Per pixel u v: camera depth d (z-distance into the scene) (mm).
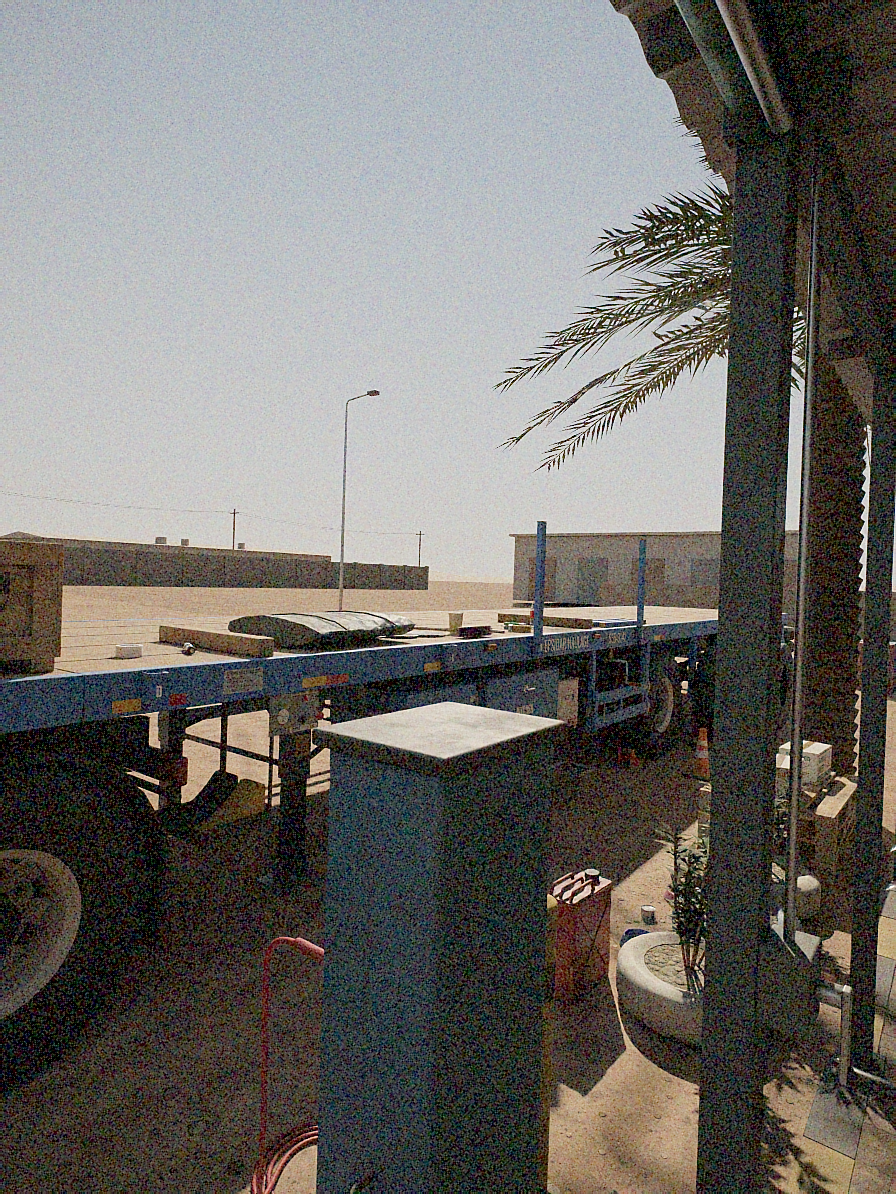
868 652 2615
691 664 7911
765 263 1072
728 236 5164
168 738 4693
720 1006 1097
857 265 1754
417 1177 1192
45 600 2463
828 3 1231
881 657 2590
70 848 2452
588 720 5859
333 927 1324
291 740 3938
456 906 1218
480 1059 1296
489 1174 1335
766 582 1065
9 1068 2309
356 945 1287
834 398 5680
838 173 1461
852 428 5617
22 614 2421
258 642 3104
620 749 6813
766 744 1065
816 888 3781
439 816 1179
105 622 4804
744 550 1085
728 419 1102
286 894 3836
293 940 1507
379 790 1258
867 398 3678
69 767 3017
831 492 5653
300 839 4003
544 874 1472
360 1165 1273
